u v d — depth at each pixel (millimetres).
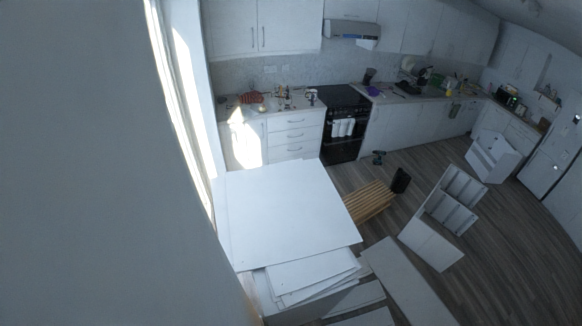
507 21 2386
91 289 68
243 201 1052
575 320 791
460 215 1867
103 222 93
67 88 74
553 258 1514
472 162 2846
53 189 61
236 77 2175
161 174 211
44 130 58
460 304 1420
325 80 2527
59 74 67
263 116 1934
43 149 57
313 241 899
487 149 2870
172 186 243
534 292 1298
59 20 60
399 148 3105
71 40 73
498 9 1864
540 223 1949
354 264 819
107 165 109
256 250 861
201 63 1357
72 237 66
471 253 1788
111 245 95
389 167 2796
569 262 1386
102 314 68
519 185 2539
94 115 99
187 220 278
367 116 2363
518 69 2372
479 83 3425
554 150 1890
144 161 170
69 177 72
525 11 1241
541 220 1984
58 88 67
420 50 2237
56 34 60
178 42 1209
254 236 910
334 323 1399
